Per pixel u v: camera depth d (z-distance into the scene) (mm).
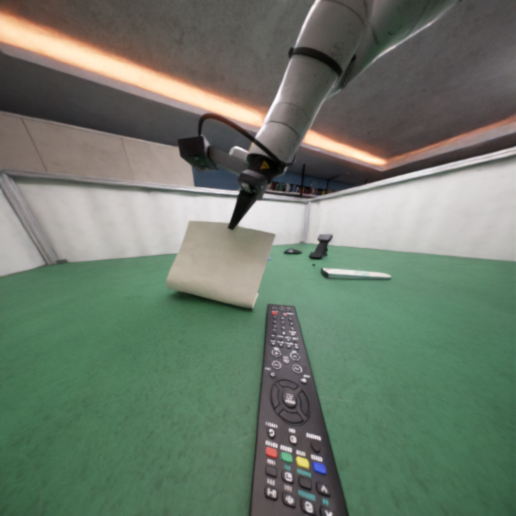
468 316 233
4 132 849
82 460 94
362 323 222
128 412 119
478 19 758
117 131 1321
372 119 1445
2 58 757
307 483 74
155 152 1167
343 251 897
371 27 168
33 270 606
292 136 196
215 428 108
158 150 1171
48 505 79
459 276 414
